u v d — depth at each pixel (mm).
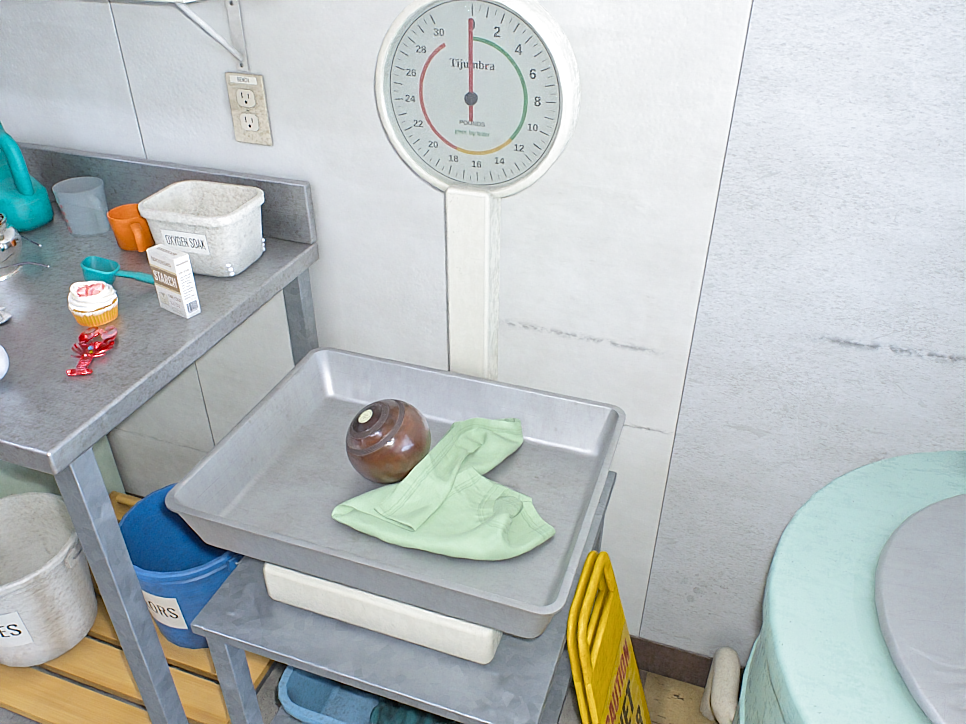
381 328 1430
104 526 1011
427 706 987
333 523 1073
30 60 1378
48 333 1105
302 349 1441
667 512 1431
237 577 1152
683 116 1058
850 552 845
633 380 1306
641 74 1048
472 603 898
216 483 1075
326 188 1311
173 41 1262
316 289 1433
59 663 1514
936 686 687
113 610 1092
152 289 1218
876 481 946
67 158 1440
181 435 1796
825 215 1064
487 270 1148
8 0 1327
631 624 1621
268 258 1312
